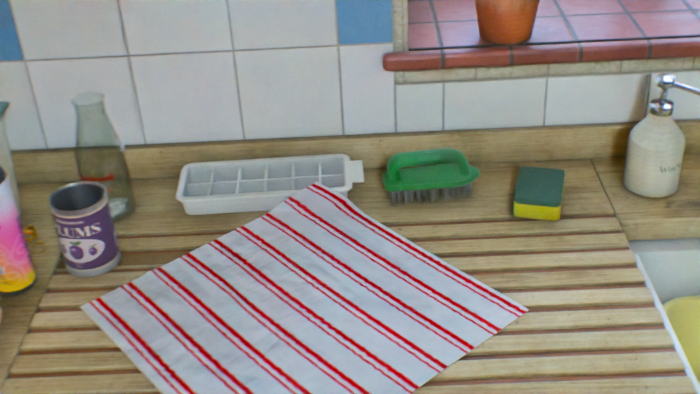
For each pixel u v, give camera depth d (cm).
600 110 139.8
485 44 135.2
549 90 138.0
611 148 142.1
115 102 138.7
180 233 131.8
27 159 142.7
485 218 130.7
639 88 137.9
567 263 120.4
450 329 110.2
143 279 121.8
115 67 135.7
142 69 135.9
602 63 136.4
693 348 132.3
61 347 111.5
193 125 140.9
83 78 136.6
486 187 137.4
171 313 115.4
